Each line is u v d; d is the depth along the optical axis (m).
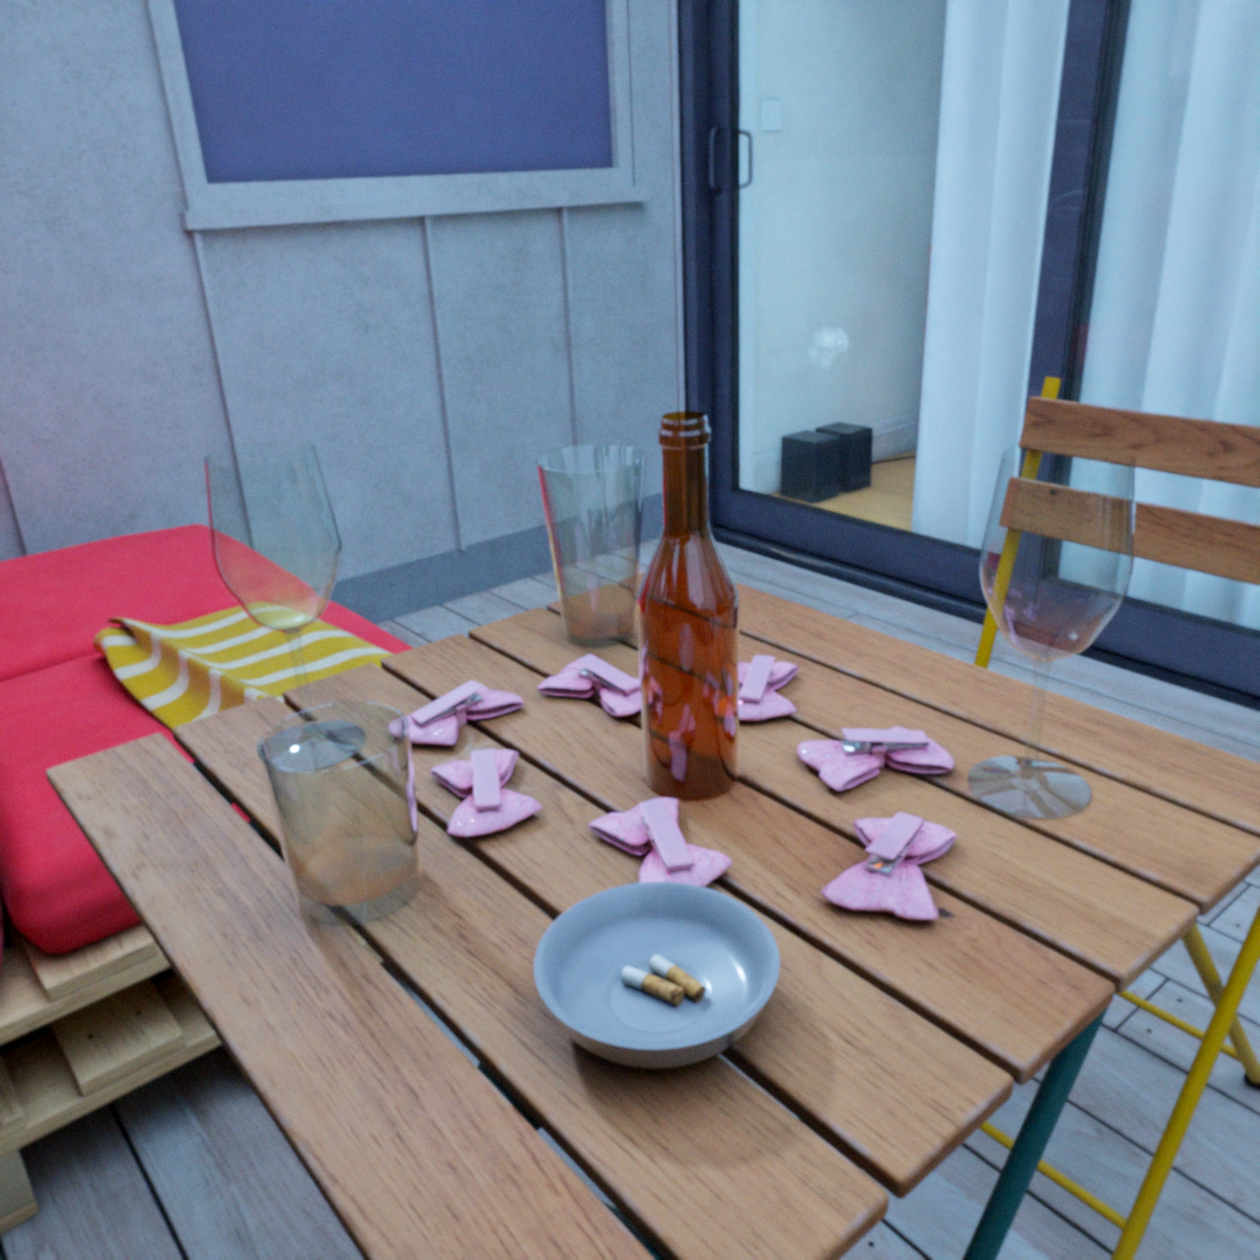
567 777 0.689
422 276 2.639
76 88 2.081
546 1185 0.412
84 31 2.065
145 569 1.945
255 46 2.289
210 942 0.553
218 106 2.274
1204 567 1.115
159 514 2.396
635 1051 0.436
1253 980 1.492
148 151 2.187
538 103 2.745
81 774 0.718
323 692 0.817
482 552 2.971
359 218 2.464
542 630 0.910
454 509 2.872
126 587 1.865
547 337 2.920
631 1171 0.416
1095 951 0.519
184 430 2.380
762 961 0.488
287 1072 0.470
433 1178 0.417
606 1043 0.438
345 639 1.579
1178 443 1.132
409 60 2.505
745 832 0.622
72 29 2.052
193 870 0.612
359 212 2.461
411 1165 0.423
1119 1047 1.390
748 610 0.932
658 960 0.504
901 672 0.807
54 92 2.061
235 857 0.621
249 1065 0.475
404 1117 0.445
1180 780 0.655
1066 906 0.550
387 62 2.474
